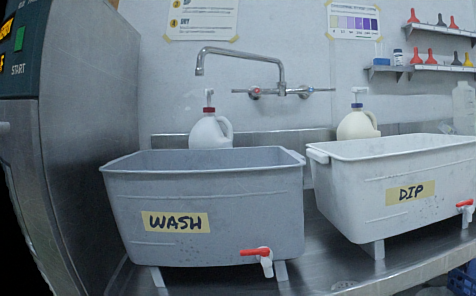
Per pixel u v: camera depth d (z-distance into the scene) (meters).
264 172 0.512
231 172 0.482
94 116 0.444
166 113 0.868
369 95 1.272
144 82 0.828
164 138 0.844
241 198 0.488
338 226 0.689
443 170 0.721
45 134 0.214
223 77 0.986
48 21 0.210
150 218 0.391
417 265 0.527
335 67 1.206
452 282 1.070
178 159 0.700
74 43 0.331
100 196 0.414
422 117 1.402
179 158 0.702
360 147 0.987
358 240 0.609
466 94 1.424
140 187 0.388
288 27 1.119
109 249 0.375
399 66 1.253
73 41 0.326
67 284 0.134
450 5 1.555
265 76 1.065
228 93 0.992
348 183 0.609
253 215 0.497
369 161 0.619
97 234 0.341
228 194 0.476
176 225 0.418
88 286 0.202
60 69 0.279
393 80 1.336
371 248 0.642
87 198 0.344
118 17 0.571
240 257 0.476
